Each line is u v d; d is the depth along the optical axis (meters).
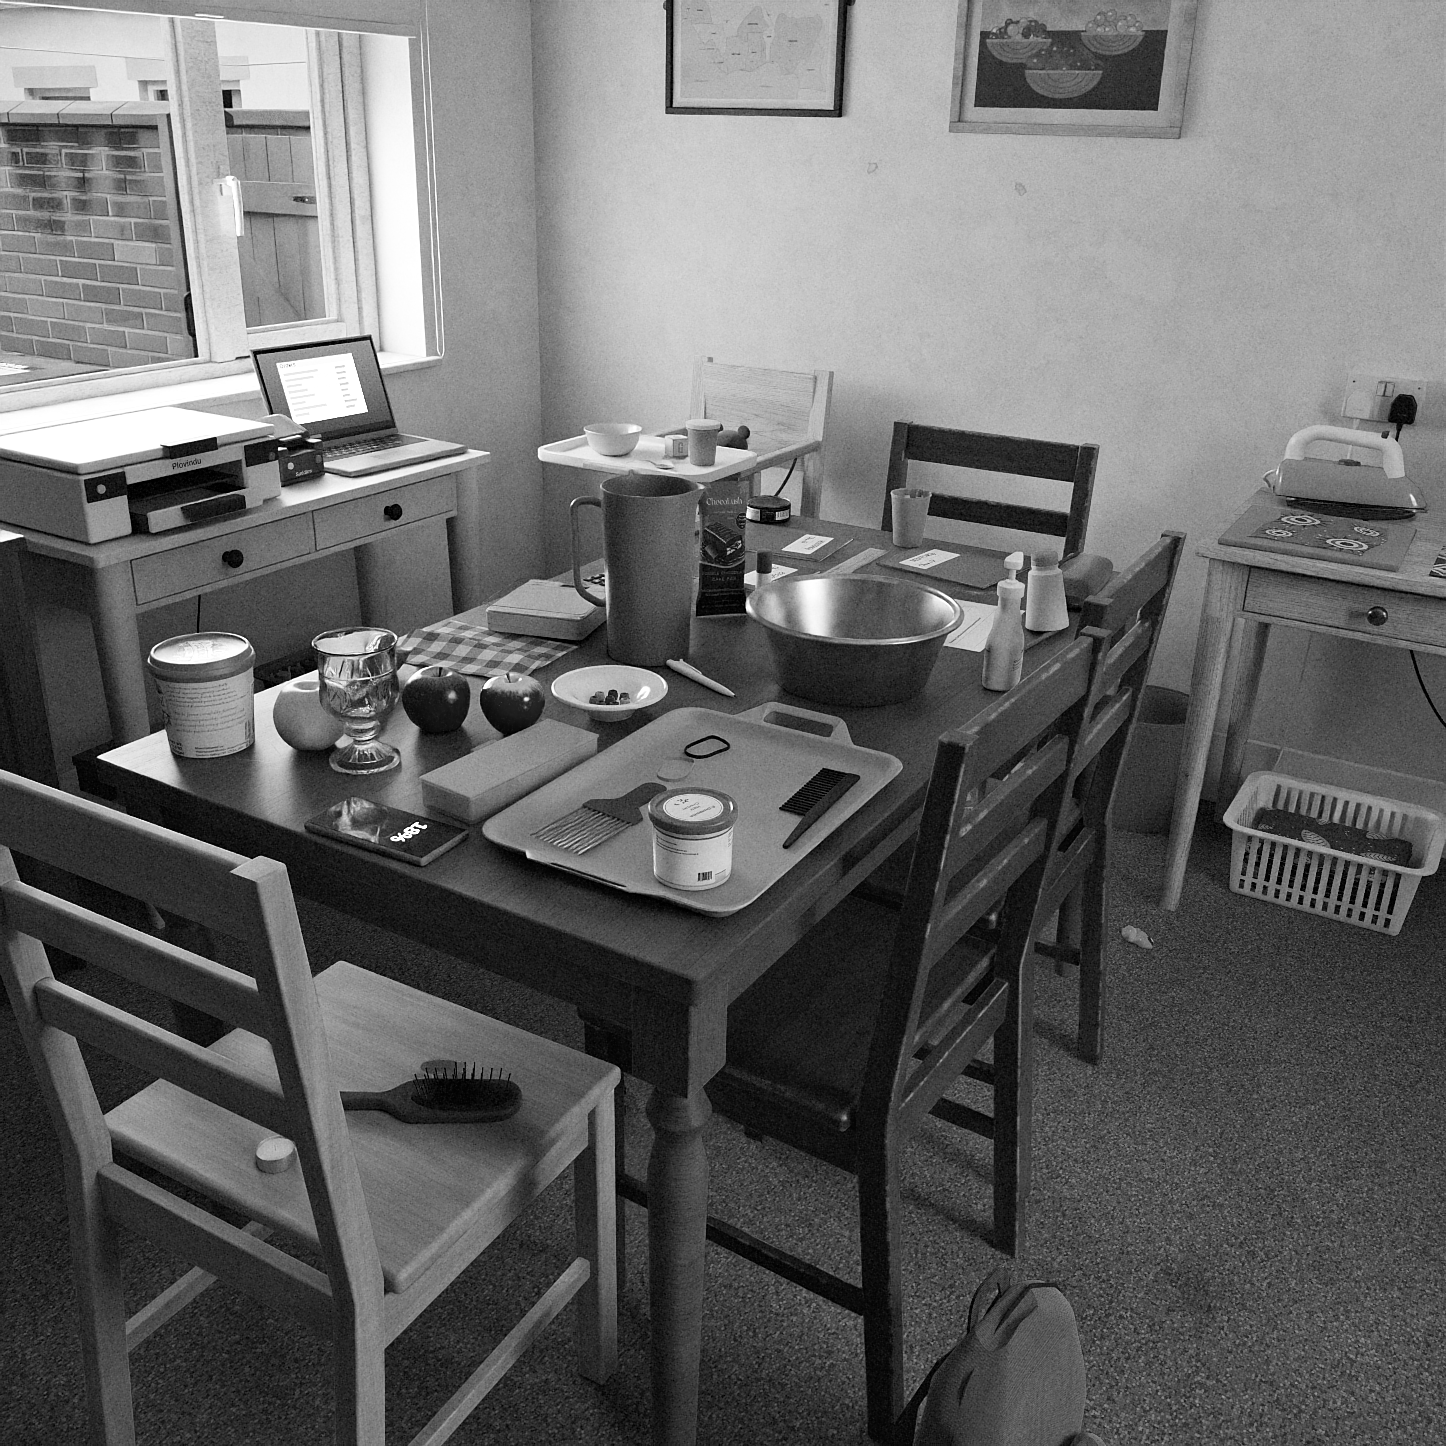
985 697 1.769
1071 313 3.043
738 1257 1.884
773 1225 1.941
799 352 3.418
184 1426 1.614
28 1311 1.764
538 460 3.932
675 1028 1.224
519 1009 2.403
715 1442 1.614
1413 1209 1.995
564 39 3.474
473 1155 1.400
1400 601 2.358
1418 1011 2.457
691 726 1.651
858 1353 1.739
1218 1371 1.723
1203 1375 1.717
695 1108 1.278
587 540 3.956
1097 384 3.064
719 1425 1.636
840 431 3.430
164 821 1.546
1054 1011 2.435
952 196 3.096
